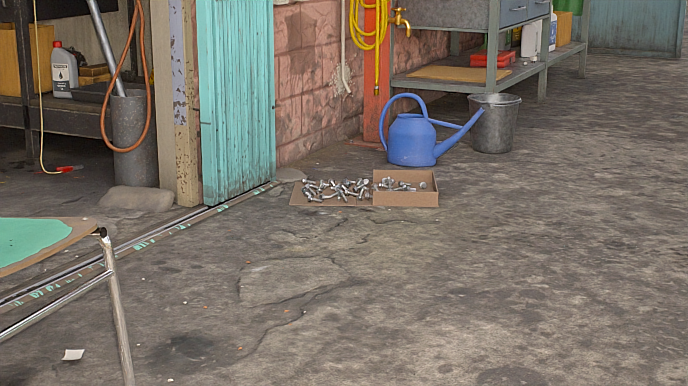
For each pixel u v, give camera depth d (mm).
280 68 3796
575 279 2697
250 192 3527
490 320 2413
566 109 5146
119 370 2139
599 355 2221
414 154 3906
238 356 2209
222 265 2797
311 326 2371
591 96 5527
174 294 2574
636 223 3203
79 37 4709
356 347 2258
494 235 3067
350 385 2071
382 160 4029
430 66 4998
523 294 2578
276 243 2992
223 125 3312
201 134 3262
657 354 2228
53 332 2334
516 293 2587
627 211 3334
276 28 3722
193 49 3250
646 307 2501
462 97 5487
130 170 3550
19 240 1742
